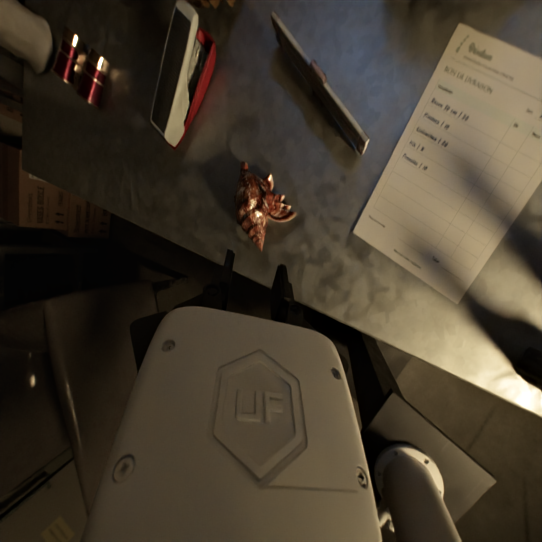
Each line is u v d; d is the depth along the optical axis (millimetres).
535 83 209
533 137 213
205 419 70
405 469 380
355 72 253
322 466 72
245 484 61
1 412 916
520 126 215
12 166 1057
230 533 54
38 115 420
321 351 108
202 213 334
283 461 69
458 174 234
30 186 1095
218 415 72
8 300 1510
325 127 269
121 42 345
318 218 283
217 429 69
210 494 58
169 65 266
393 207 255
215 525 54
